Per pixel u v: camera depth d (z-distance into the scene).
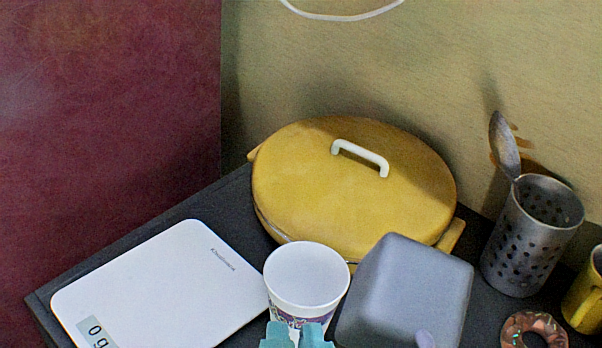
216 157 0.963
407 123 0.752
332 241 0.543
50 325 0.522
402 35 0.689
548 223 0.628
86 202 0.759
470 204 0.736
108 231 0.828
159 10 0.692
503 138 0.479
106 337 0.502
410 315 0.103
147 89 0.750
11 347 0.757
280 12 0.824
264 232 0.669
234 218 0.684
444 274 0.109
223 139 1.101
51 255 0.748
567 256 0.652
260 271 0.617
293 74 0.869
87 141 0.706
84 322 0.512
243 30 0.904
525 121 0.617
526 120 0.615
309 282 0.528
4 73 0.550
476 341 0.557
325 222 0.556
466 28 0.617
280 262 0.502
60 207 0.721
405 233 0.555
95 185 0.758
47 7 0.554
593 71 0.524
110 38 0.652
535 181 0.609
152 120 0.789
